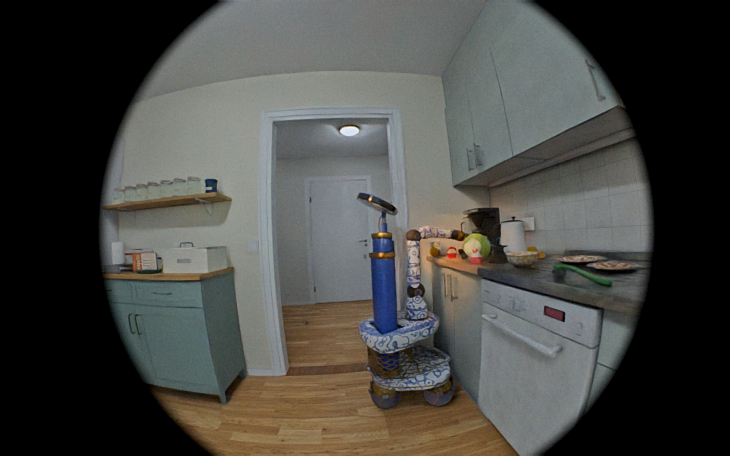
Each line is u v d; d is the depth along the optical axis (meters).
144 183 1.512
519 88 0.952
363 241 3.851
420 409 1.204
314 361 1.852
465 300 1.239
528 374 0.687
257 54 1.411
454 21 1.228
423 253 1.783
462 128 1.579
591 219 0.938
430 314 1.417
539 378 0.630
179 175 1.561
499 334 0.885
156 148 1.533
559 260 0.867
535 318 0.678
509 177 1.456
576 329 0.508
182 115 1.571
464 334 1.247
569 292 0.534
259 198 1.627
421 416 1.141
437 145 1.829
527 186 1.404
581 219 1.001
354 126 2.760
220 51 1.284
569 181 1.060
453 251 1.475
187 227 1.562
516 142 1.046
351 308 3.406
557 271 0.677
